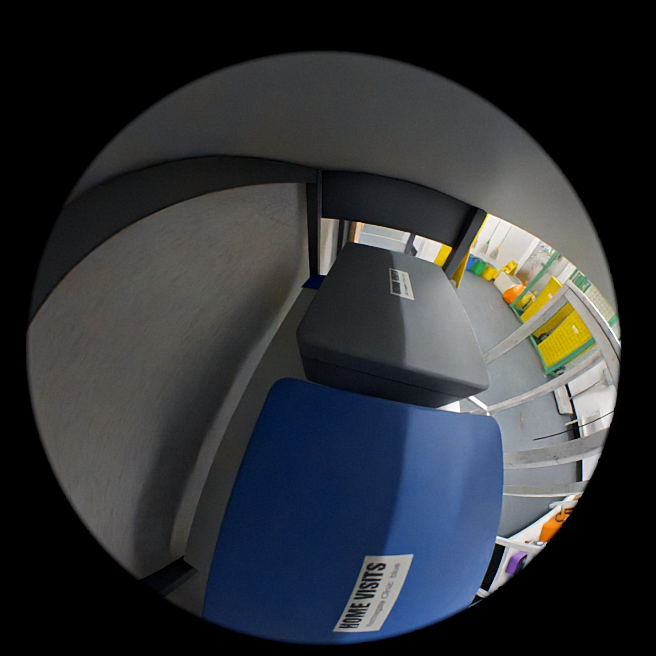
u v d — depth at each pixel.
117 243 0.061
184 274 0.158
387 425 0.135
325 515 0.090
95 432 0.055
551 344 0.824
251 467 0.110
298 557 0.065
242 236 0.238
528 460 0.110
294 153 0.128
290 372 0.347
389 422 0.137
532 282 1.024
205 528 0.143
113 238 0.055
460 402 0.759
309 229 0.440
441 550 0.056
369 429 0.133
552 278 0.717
